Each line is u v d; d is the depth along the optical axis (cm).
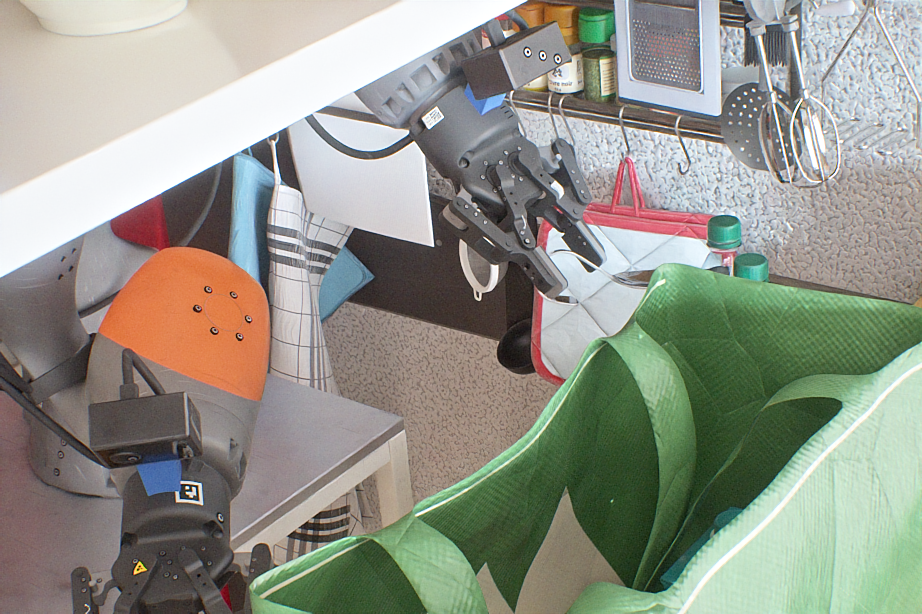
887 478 100.8
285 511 189.7
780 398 102.8
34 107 61.6
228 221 245.3
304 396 208.6
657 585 125.3
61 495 193.8
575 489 113.8
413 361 236.6
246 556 124.6
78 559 182.7
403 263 229.1
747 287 112.3
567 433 108.0
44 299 137.8
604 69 189.5
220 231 247.1
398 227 212.8
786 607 91.8
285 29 66.9
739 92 172.7
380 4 68.6
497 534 105.7
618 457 117.6
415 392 238.9
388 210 212.6
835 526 96.5
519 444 99.5
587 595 86.5
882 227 187.2
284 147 232.9
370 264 232.6
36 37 68.5
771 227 195.2
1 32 69.4
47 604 176.2
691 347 117.4
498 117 139.7
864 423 100.2
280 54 64.4
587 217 191.9
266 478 193.5
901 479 101.6
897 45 177.7
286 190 218.6
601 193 206.9
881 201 186.0
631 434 117.8
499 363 227.6
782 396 103.0
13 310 136.5
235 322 135.2
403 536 91.4
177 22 68.7
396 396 241.4
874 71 180.3
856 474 98.9
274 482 192.7
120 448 119.9
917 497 102.6
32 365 139.2
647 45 171.5
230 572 125.0
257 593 88.4
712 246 174.4
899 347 108.9
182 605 122.5
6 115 61.1
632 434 117.8
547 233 194.4
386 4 68.6
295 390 210.0
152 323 133.2
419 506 94.4
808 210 191.6
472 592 90.8
